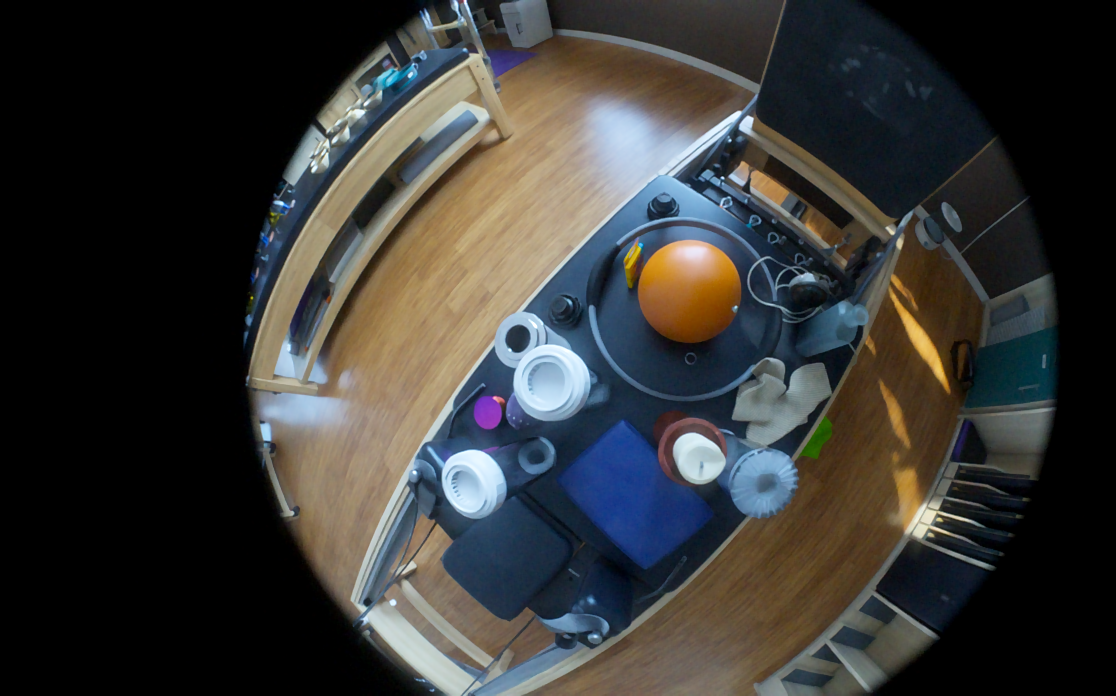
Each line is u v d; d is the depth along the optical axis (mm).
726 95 1354
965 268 1125
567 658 455
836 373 537
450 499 259
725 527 483
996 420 723
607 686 760
